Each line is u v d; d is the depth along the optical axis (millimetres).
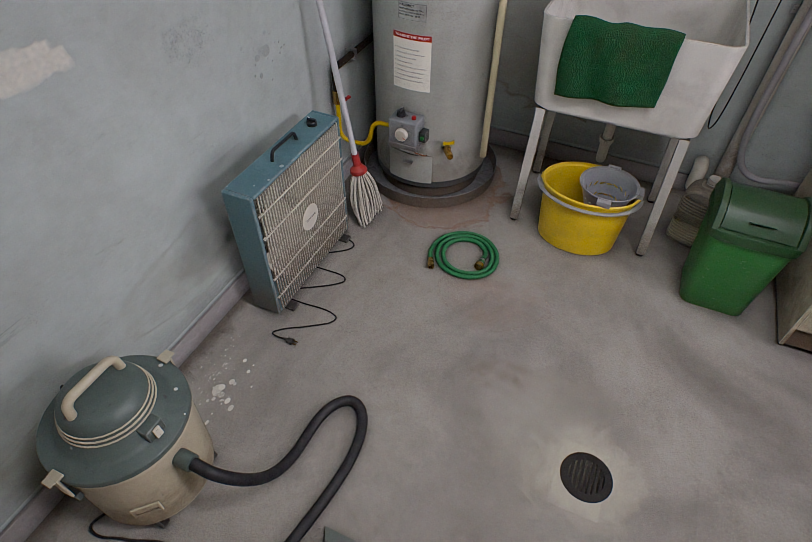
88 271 1333
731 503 1482
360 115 2454
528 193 2438
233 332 1873
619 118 1805
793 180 2244
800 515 1462
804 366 1800
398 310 1950
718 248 1769
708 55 1558
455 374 1763
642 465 1555
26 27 1027
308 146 1743
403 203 2370
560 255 2159
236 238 1702
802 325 1747
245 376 1749
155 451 1194
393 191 2345
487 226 2277
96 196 1288
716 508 1472
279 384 1729
